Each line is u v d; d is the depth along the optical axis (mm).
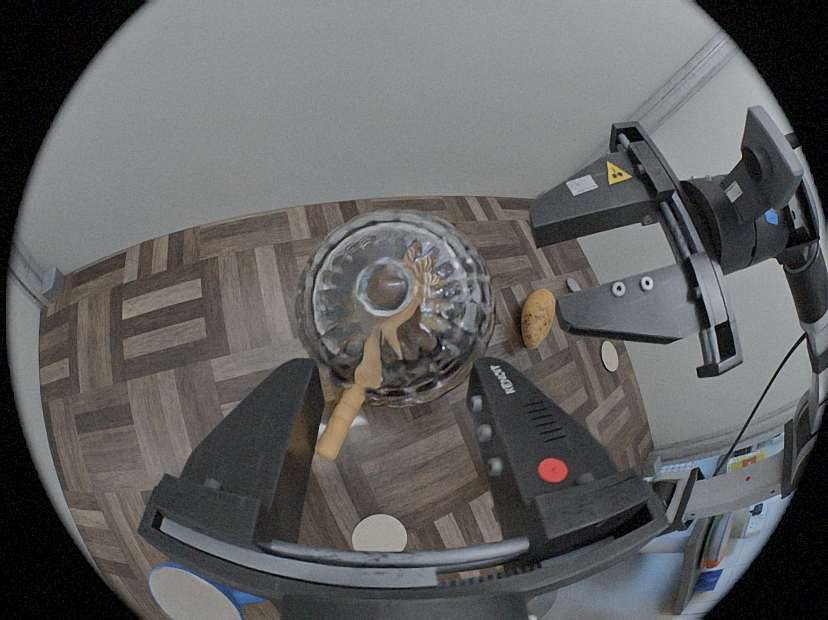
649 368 508
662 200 111
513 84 284
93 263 216
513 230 532
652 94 303
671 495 248
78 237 165
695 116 265
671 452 422
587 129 401
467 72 254
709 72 163
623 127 121
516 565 60
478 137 373
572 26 186
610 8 140
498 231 513
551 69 261
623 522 56
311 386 110
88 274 209
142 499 165
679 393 440
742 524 237
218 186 274
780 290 199
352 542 249
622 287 109
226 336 286
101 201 164
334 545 244
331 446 104
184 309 272
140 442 194
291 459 79
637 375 538
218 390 262
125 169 162
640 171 111
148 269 262
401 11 160
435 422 344
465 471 333
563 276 544
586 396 456
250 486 62
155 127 151
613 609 434
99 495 124
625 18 150
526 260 514
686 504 200
